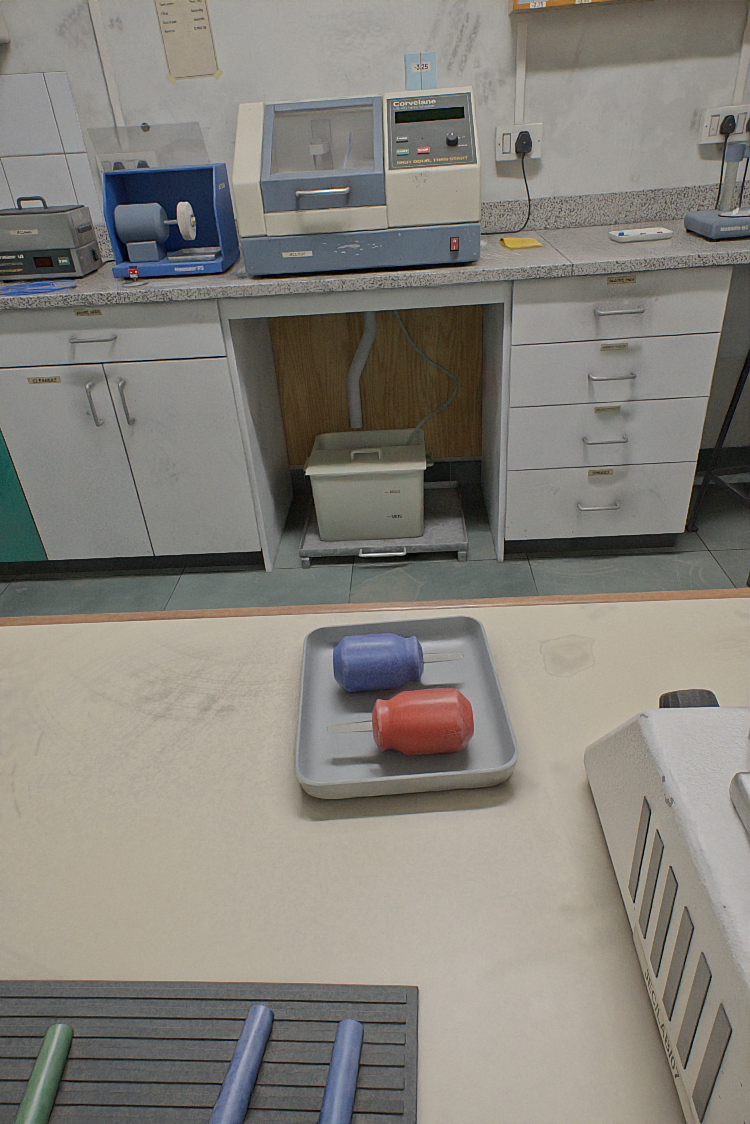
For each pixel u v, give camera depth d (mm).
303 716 456
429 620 530
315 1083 294
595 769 384
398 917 355
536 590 2141
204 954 346
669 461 2074
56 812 424
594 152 2198
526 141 2137
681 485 2112
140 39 2081
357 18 2044
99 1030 317
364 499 2293
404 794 418
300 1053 303
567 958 333
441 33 2057
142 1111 291
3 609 2236
